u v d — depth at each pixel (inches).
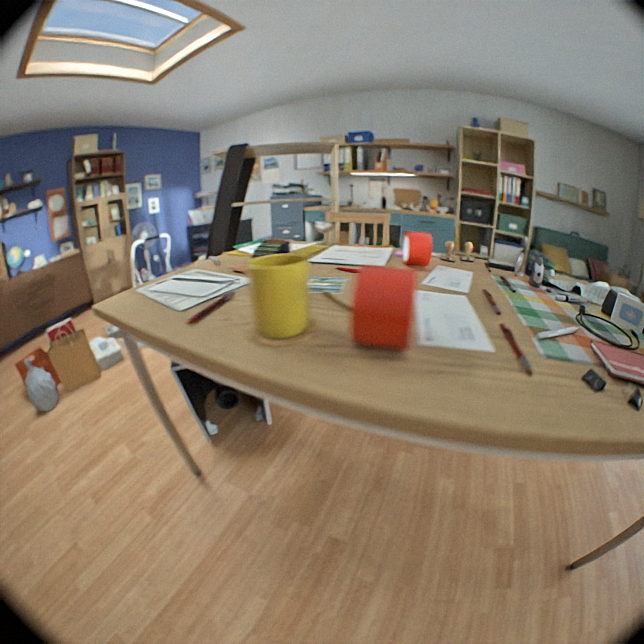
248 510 27.56
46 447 25.60
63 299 75.44
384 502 29.34
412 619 13.76
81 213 82.91
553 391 8.53
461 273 25.60
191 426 40.60
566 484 24.78
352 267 26.67
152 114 87.14
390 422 8.81
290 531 25.31
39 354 44.03
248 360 11.44
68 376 41.46
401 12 35.91
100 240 96.03
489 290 20.86
